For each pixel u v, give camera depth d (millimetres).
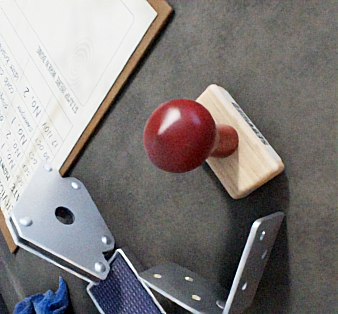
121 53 216
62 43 259
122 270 240
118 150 239
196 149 120
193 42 183
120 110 231
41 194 240
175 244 214
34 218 222
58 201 245
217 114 162
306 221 155
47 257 222
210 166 170
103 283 259
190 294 178
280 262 166
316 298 156
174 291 179
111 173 248
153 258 230
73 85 257
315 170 149
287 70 151
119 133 236
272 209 165
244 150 155
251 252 141
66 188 259
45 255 222
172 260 218
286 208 160
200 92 184
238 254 182
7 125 347
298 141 152
